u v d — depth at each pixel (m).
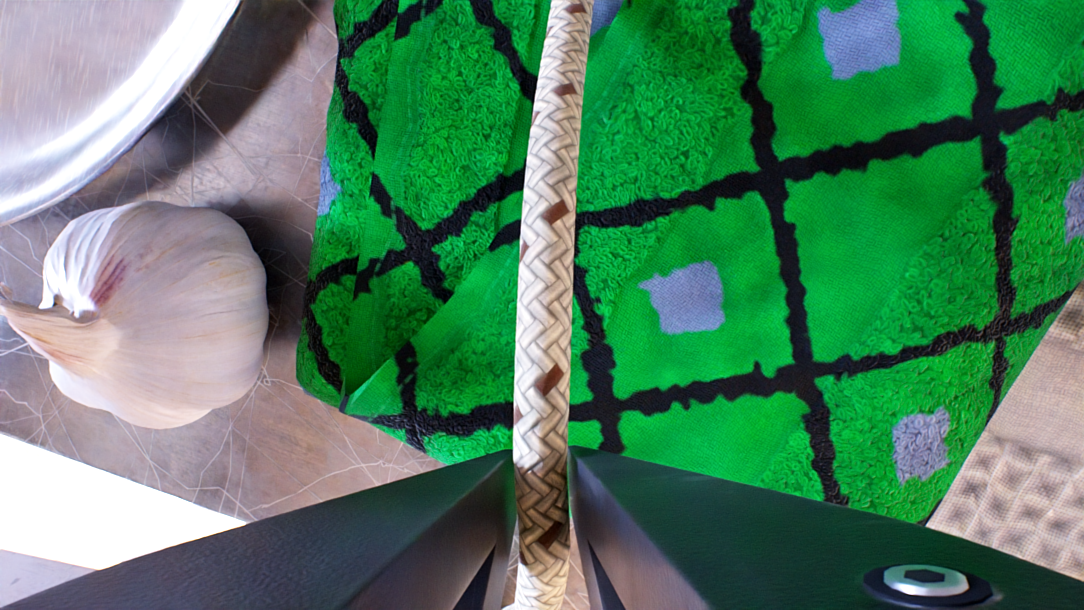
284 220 0.170
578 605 0.186
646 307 0.134
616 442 0.137
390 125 0.145
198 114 0.166
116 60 0.163
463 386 0.138
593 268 0.135
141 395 0.141
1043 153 0.122
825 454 0.135
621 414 0.137
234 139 0.167
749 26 0.122
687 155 0.127
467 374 0.139
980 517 0.168
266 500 0.188
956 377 0.133
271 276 0.173
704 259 0.131
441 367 0.138
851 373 0.133
